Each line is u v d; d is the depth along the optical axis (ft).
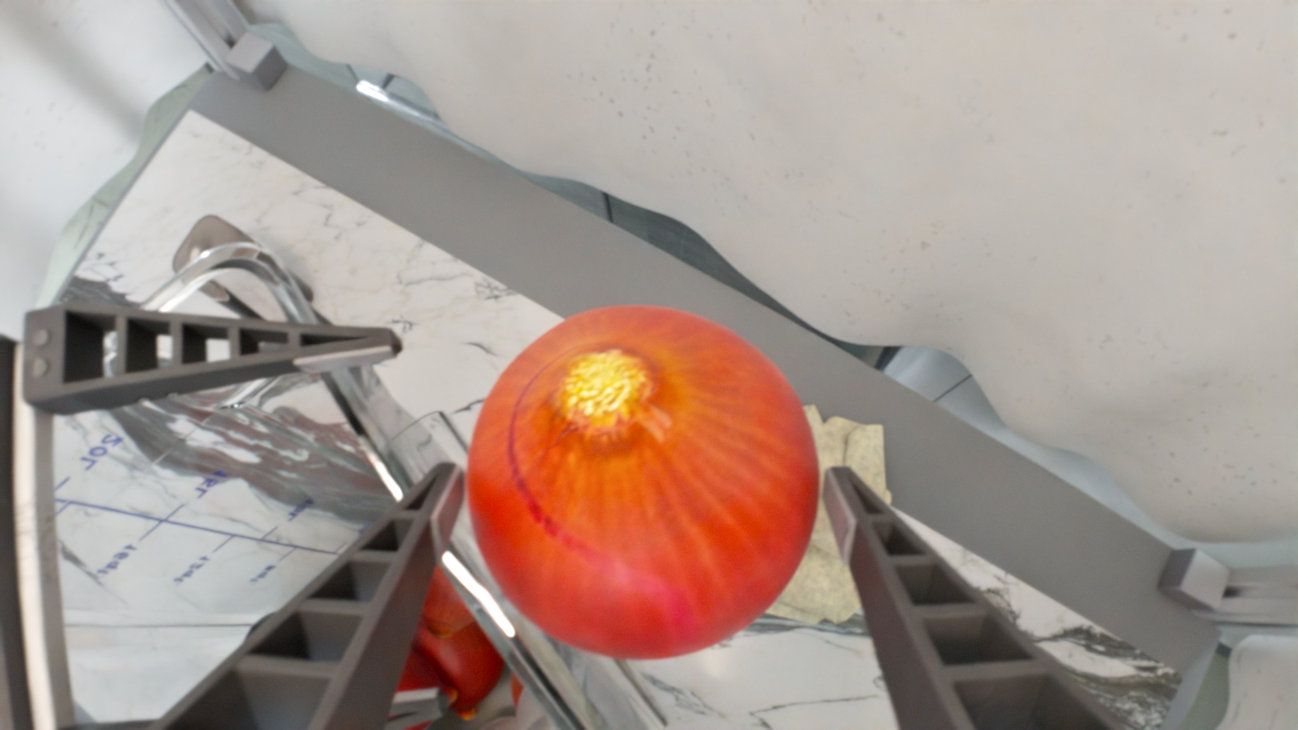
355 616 0.338
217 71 2.207
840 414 1.933
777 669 1.795
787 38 1.065
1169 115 0.861
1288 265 0.872
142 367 0.518
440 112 2.045
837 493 0.464
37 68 1.661
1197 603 1.723
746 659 1.802
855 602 1.772
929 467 1.901
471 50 1.602
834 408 1.937
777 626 1.817
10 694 0.424
